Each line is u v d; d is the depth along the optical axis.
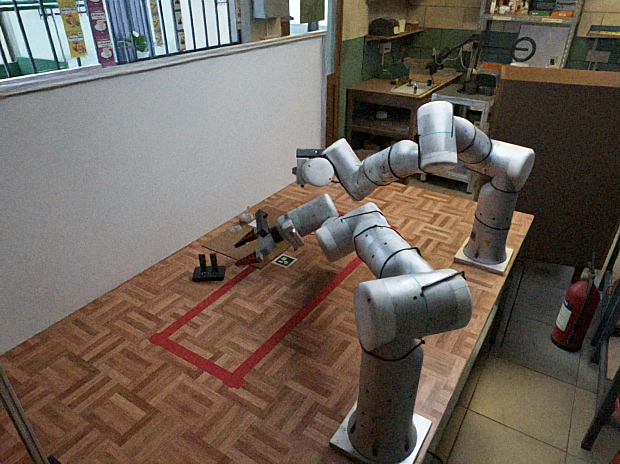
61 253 1.332
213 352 1.274
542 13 3.773
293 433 1.050
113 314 1.415
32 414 1.094
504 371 2.203
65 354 1.266
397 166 1.309
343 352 1.275
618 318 2.092
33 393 1.149
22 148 1.159
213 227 1.881
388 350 0.823
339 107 4.026
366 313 0.808
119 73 1.307
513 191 1.502
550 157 2.418
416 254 0.943
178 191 1.657
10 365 1.231
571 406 2.025
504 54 4.410
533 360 2.266
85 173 1.326
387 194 2.186
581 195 2.454
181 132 1.591
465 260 1.655
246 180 1.980
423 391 1.156
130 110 1.394
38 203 1.233
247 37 2.807
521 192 2.560
